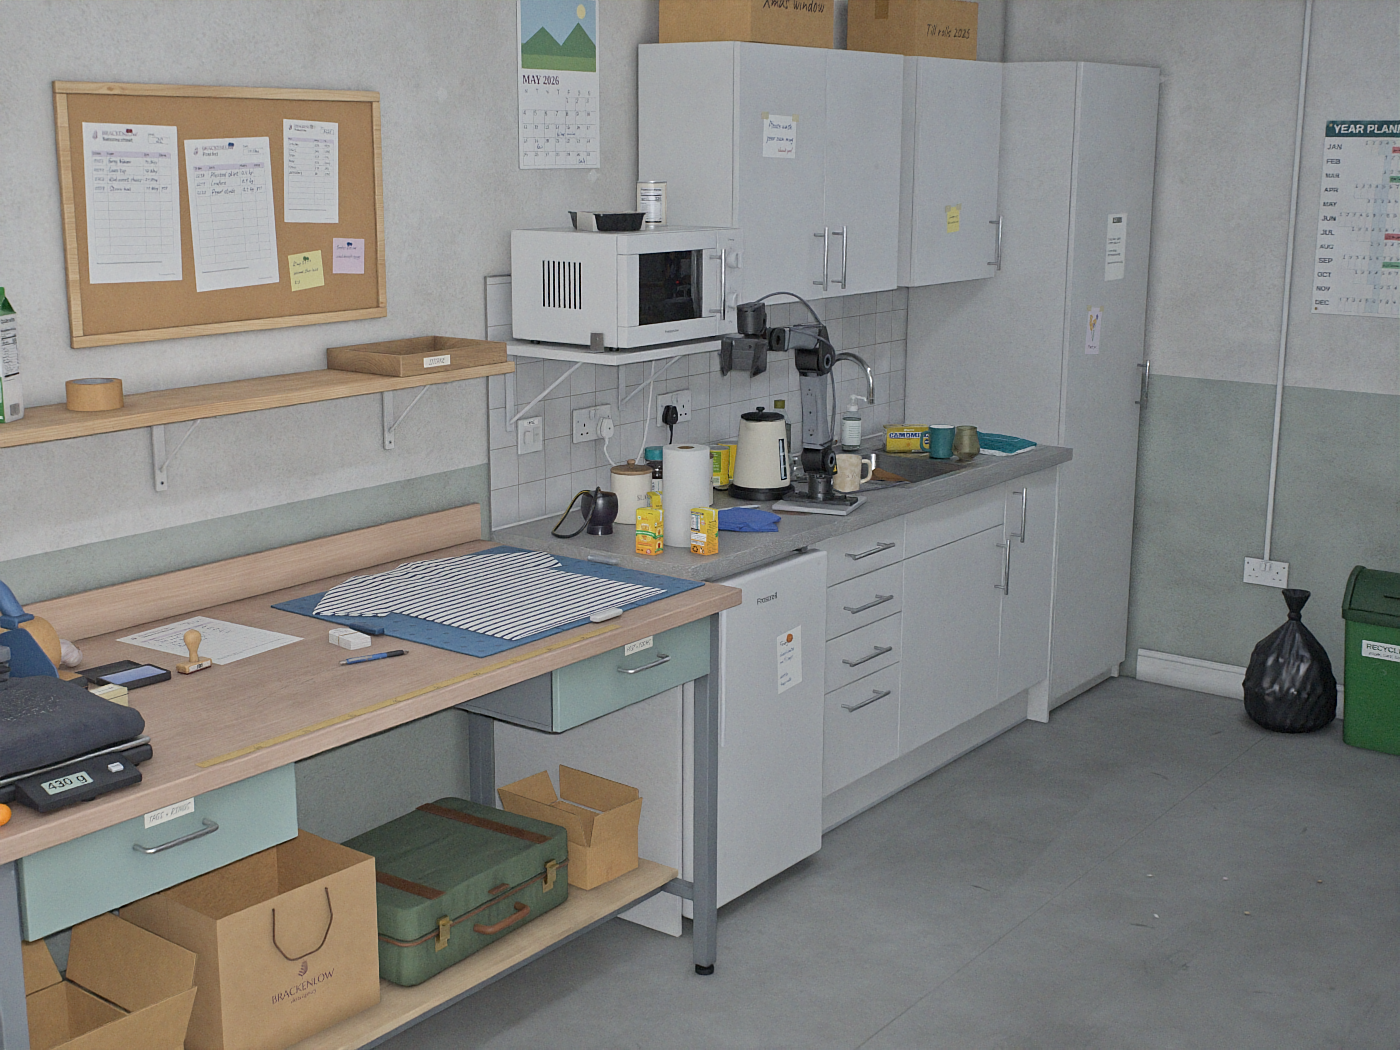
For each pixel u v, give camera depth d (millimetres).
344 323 3852
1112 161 5569
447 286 4090
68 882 2557
